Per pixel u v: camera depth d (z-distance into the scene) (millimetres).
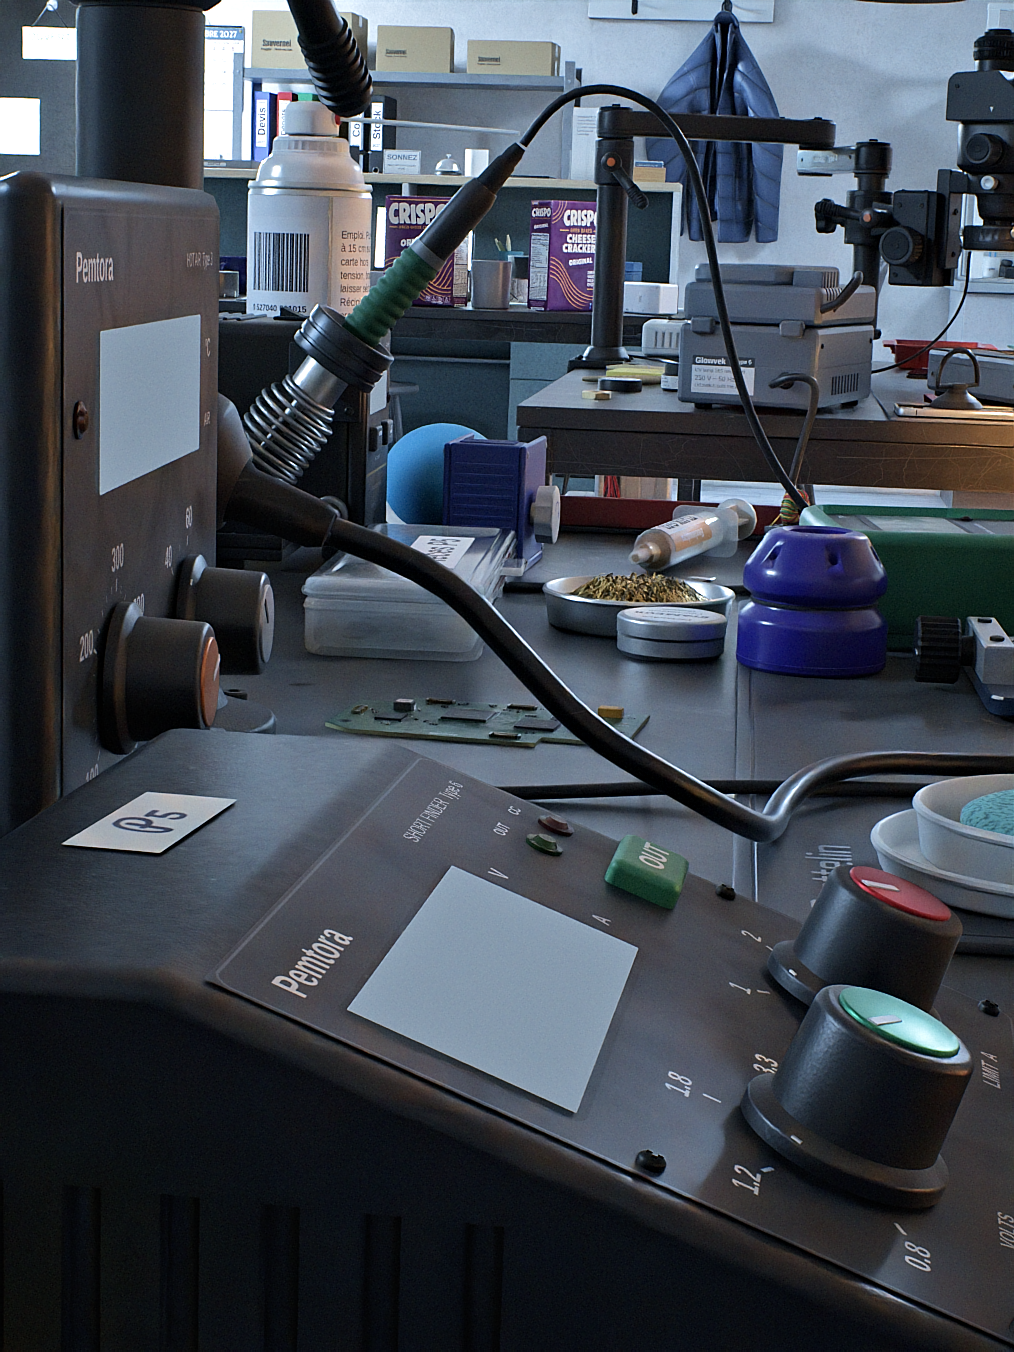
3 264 355
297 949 253
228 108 8907
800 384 2071
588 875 318
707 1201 233
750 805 623
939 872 530
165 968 236
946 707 765
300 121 1240
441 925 276
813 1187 247
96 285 381
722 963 305
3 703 366
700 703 774
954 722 741
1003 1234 255
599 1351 232
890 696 780
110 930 247
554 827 331
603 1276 231
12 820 368
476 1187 231
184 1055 234
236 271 5088
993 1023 327
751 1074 271
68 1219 241
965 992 482
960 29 8590
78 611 378
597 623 893
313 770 323
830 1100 249
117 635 395
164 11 648
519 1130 232
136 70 649
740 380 1016
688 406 2157
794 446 2081
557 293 4719
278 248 1235
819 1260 231
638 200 2662
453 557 894
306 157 1234
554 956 281
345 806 306
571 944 288
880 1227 244
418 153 7280
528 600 979
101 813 296
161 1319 240
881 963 298
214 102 8909
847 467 2080
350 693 770
